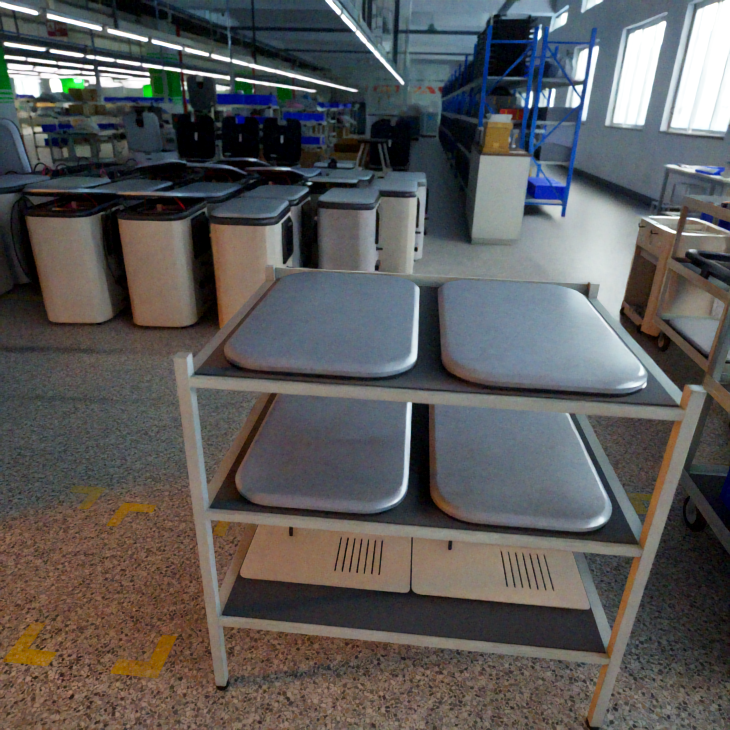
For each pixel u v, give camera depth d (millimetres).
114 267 3516
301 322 1152
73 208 3312
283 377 995
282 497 1115
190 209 3311
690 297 3341
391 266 4422
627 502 1183
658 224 3494
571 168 7243
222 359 1057
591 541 1072
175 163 4348
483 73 6904
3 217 3894
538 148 7518
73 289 3320
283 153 7829
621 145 10003
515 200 5637
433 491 1152
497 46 7229
